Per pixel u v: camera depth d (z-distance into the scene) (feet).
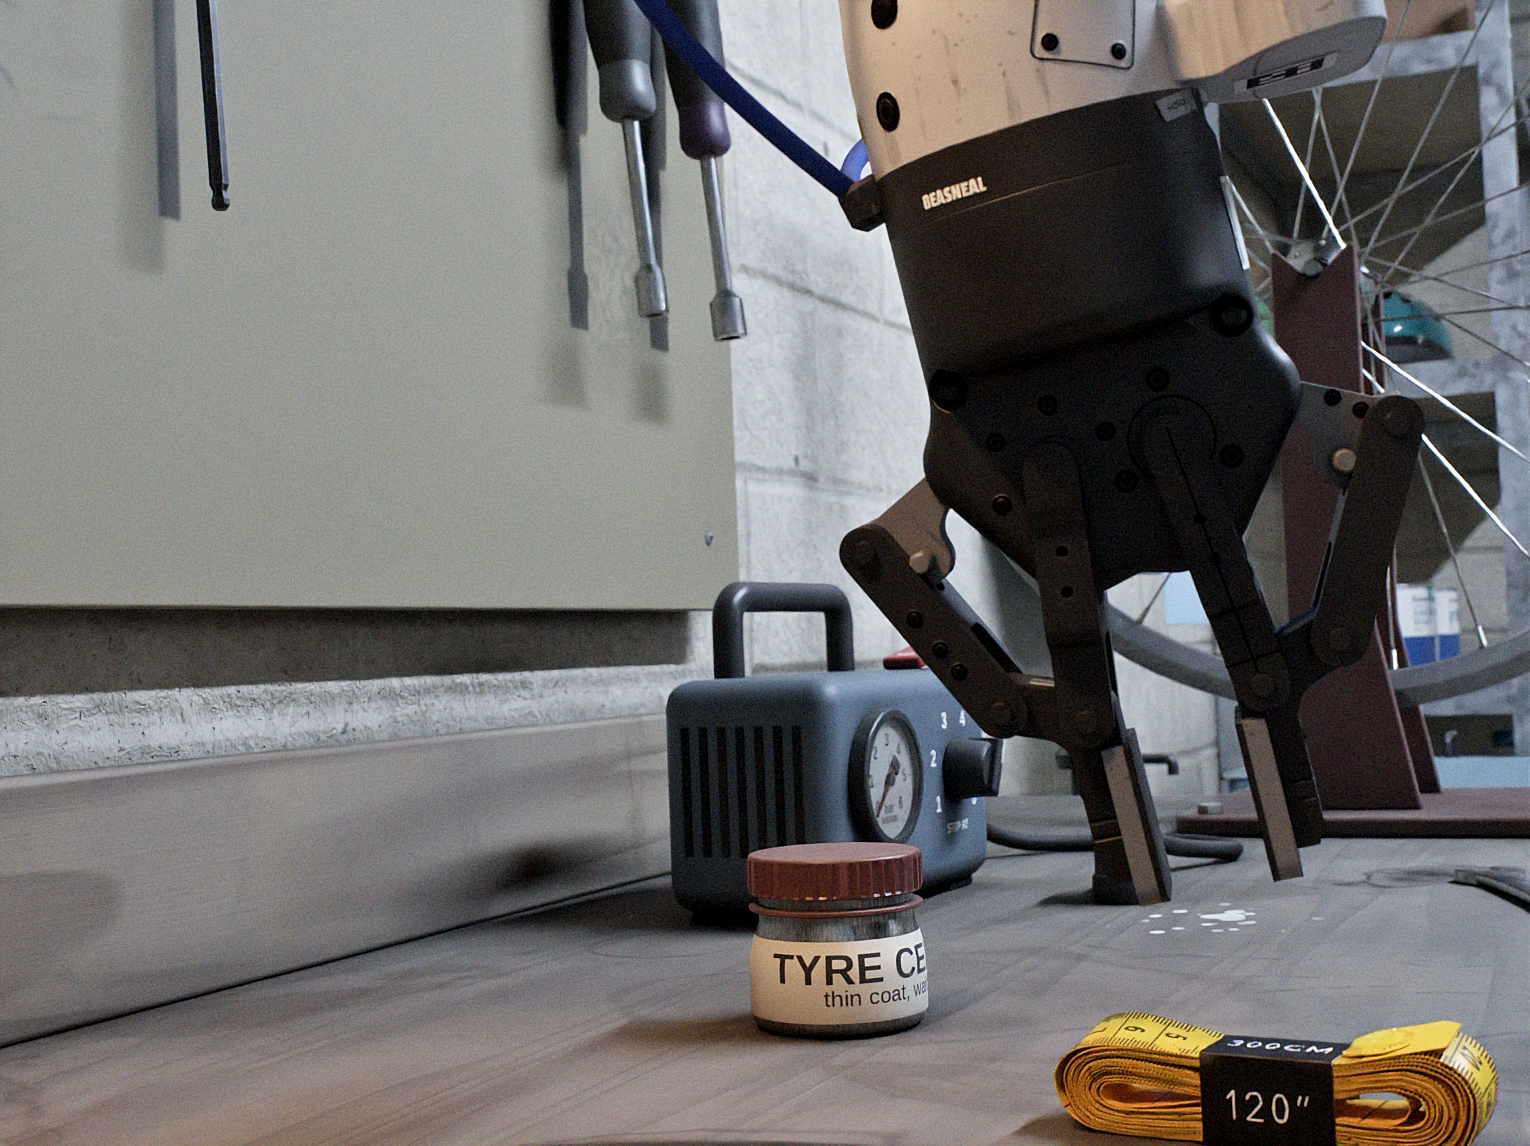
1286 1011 1.954
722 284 3.334
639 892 3.145
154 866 2.235
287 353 2.466
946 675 1.445
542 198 3.061
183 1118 1.676
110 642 2.299
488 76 2.935
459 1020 2.083
